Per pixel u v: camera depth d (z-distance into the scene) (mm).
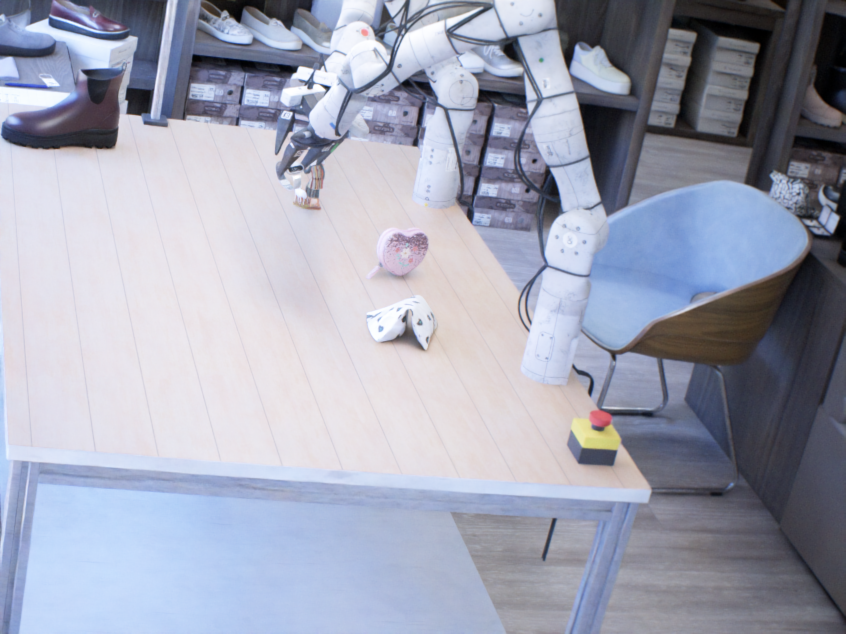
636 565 4112
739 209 4575
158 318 3205
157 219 3665
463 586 3467
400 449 2870
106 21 5370
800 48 6047
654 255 4704
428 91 5996
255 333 3209
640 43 6033
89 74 4012
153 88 6054
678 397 5065
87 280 3316
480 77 5916
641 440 4757
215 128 4298
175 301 3287
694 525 4340
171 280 3377
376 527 3637
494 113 5987
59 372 2942
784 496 4391
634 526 4292
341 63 3525
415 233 3539
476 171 6073
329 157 4225
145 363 3024
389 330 3246
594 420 2906
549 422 3048
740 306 4194
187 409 2889
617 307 4520
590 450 2905
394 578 3460
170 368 3021
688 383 5172
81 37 5364
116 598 3250
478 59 5924
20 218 3556
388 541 3591
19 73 4957
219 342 3149
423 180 3989
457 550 3596
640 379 5144
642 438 4770
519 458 2902
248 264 3512
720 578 4106
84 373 2953
